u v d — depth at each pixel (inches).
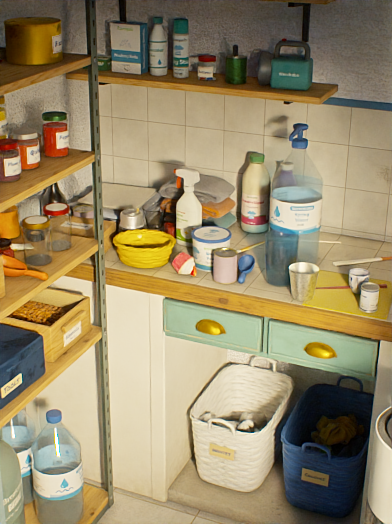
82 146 129.62
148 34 121.22
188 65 115.56
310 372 130.55
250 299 100.88
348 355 99.12
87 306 106.78
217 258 103.53
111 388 117.01
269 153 119.71
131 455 120.01
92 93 96.23
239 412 132.71
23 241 104.10
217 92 110.29
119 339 113.31
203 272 107.57
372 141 113.03
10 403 93.09
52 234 106.23
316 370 129.96
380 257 111.37
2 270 88.99
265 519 114.75
